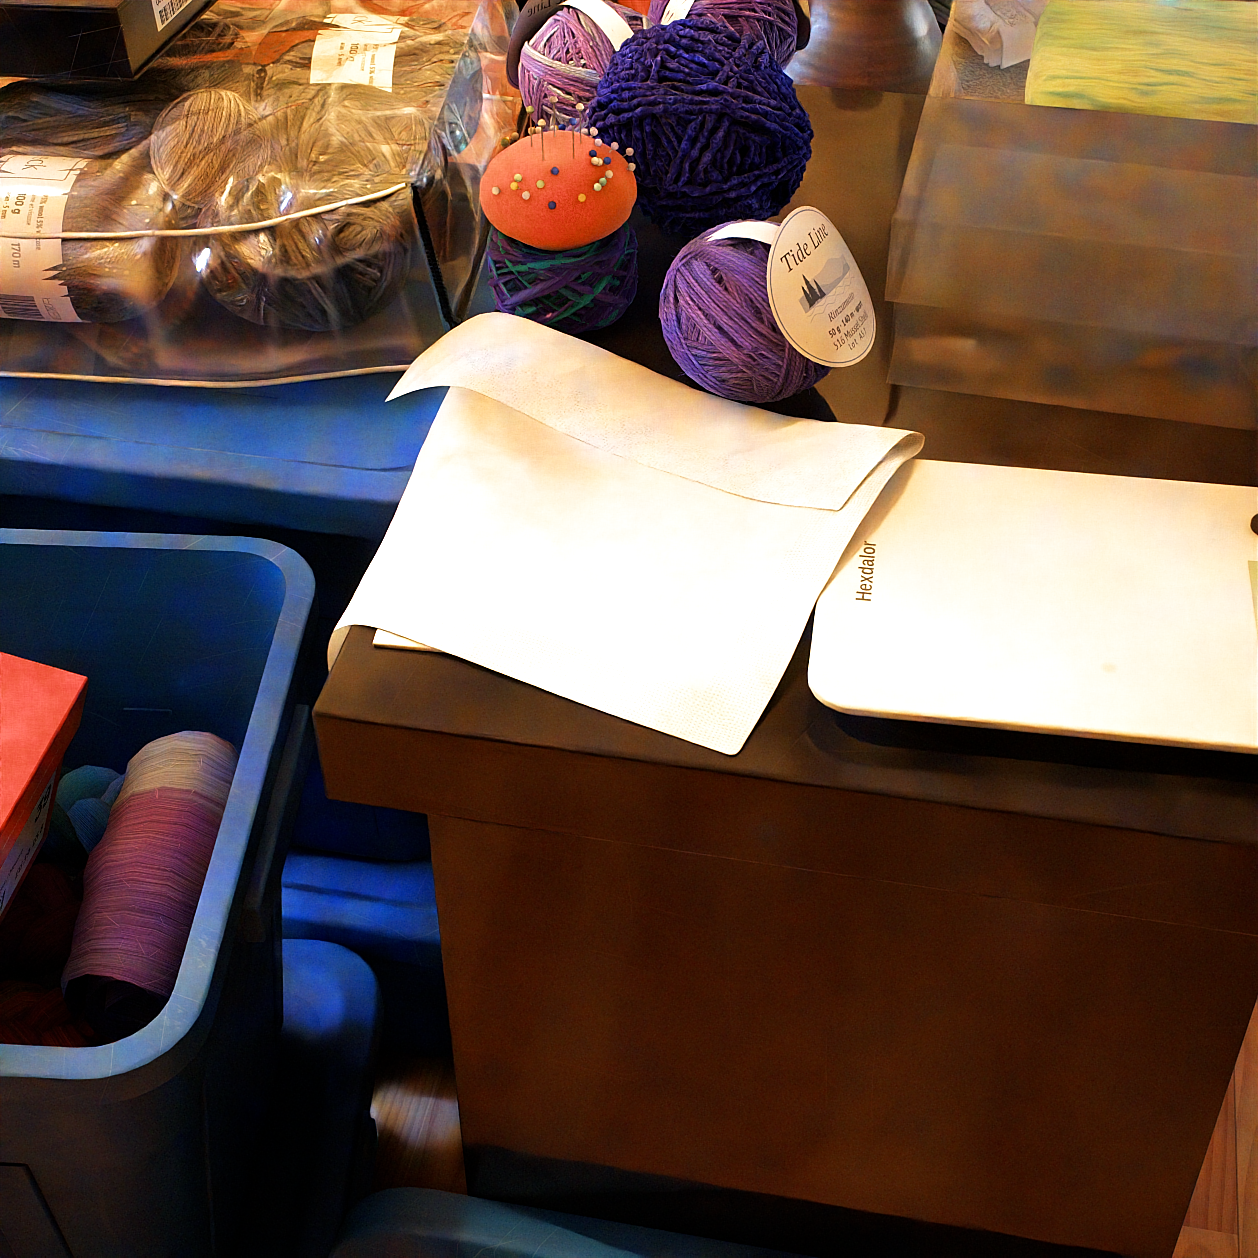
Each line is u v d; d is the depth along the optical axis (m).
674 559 0.899
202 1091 1.073
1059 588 0.863
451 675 0.851
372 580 0.896
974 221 1.123
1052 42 1.330
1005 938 0.888
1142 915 0.816
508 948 0.964
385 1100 1.636
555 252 1.022
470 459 0.955
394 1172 1.586
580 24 1.129
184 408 1.293
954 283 1.076
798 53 1.334
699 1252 1.089
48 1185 1.042
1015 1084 0.955
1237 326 1.043
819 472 0.926
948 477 0.921
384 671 0.853
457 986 0.992
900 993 0.927
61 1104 0.965
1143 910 0.814
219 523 1.276
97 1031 1.070
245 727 1.266
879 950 0.910
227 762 1.159
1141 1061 0.925
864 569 0.872
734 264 0.945
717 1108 1.016
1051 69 1.303
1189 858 0.790
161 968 1.048
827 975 0.929
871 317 0.973
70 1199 1.052
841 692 0.816
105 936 1.054
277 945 1.299
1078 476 0.921
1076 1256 1.039
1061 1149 0.981
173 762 1.141
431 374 1.035
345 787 0.863
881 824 0.812
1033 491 0.913
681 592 0.882
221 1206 1.184
